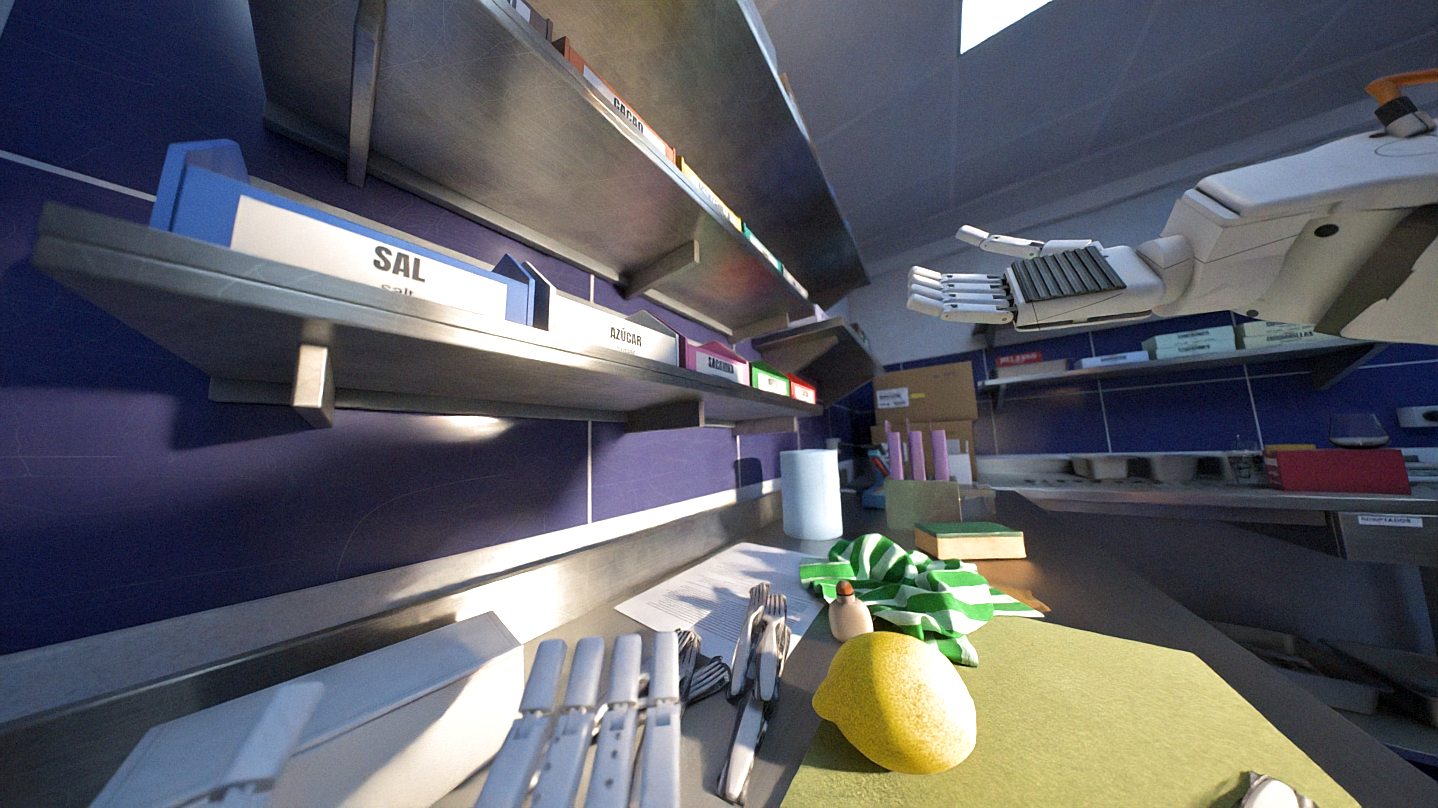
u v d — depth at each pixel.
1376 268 0.149
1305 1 0.912
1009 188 1.730
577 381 0.283
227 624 0.216
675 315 0.683
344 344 0.164
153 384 0.201
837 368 1.255
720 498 0.753
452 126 0.277
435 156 0.306
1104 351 1.468
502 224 0.391
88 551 0.177
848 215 1.964
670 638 0.156
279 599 0.237
